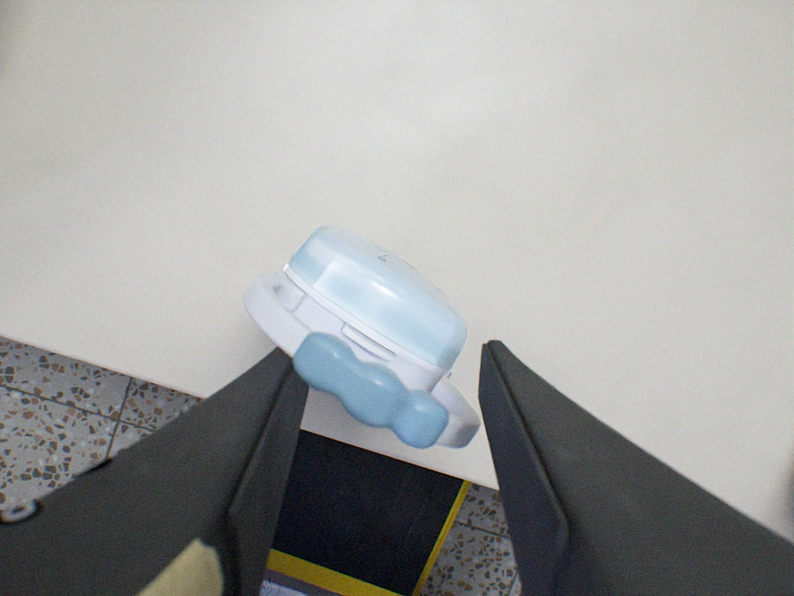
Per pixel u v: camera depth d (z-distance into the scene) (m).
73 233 0.235
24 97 0.227
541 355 0.256
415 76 0.237
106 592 0.062
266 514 0.097
